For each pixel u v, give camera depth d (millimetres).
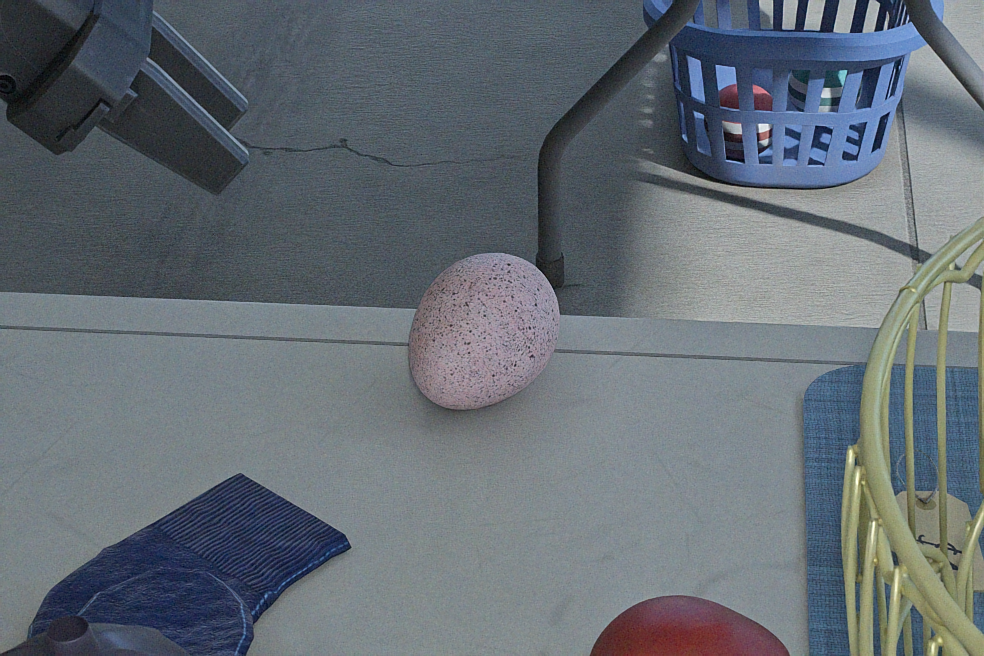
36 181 2609
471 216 2519
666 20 2198
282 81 2819
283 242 2478
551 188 2316
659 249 2449
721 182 2574
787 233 2472
